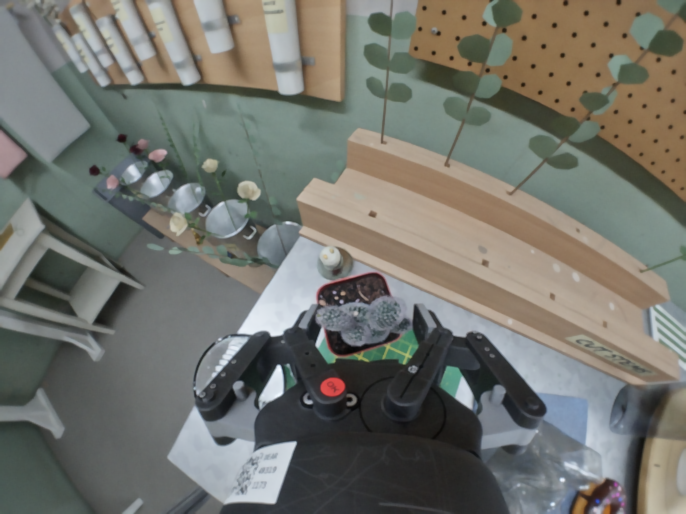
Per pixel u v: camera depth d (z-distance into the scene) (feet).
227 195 3.213
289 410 0.226
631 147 0.562
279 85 1.038
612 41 0.358
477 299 0.841
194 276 3.998
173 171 3.418
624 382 0.695
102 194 3.180
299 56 0.925
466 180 0.931
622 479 0.482
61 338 2.572
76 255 2.338
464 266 0.729
